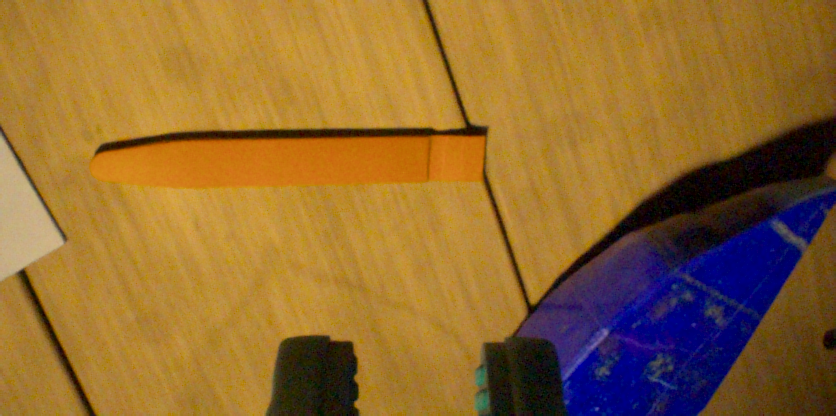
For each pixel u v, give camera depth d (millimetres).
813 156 541
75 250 458
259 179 467
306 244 484
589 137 507
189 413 488
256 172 466
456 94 494
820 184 505
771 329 558
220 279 477
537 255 514
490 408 204
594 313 491
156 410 483
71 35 438
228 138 462
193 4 448
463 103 491
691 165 524
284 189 476
